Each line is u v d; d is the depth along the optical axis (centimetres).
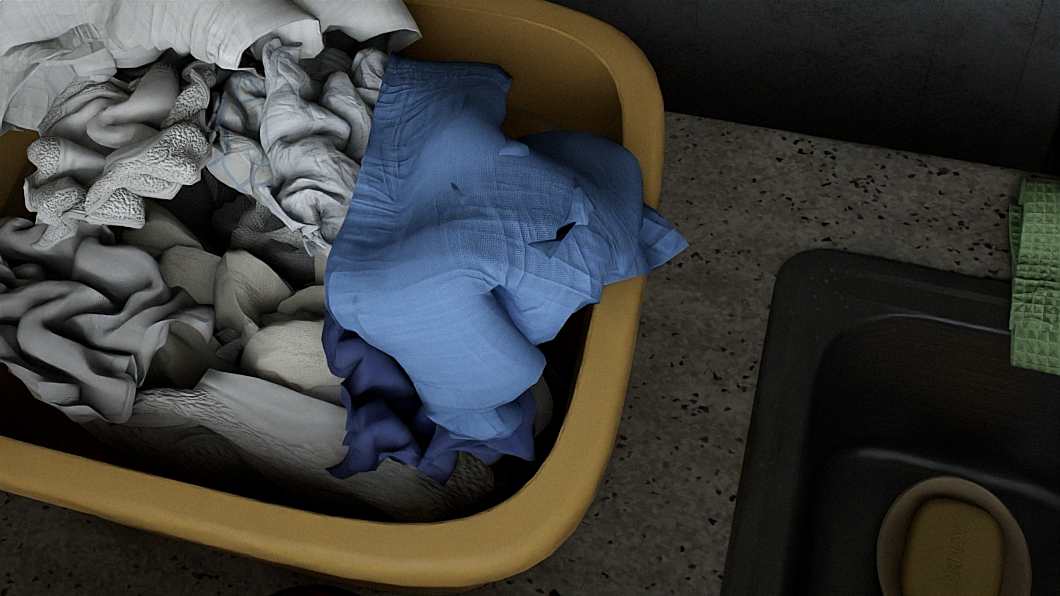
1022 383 81.0
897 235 84.2
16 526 84.0
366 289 60.4
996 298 80.0
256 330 74.5
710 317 83.3
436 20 81.5
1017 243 81.6
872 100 135.1
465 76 68.7
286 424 69.7
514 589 75.5
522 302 59.0
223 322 79.5
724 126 91.7
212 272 79.1
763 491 75.8
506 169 61.3
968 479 88.0
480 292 57.7
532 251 58.9
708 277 85.0
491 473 68.8
